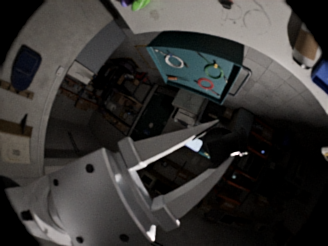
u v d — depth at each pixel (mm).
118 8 163
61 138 1790
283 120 868
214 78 422
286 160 996
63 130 2144
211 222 1590
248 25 94
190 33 325
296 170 713
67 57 579
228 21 120
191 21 178
